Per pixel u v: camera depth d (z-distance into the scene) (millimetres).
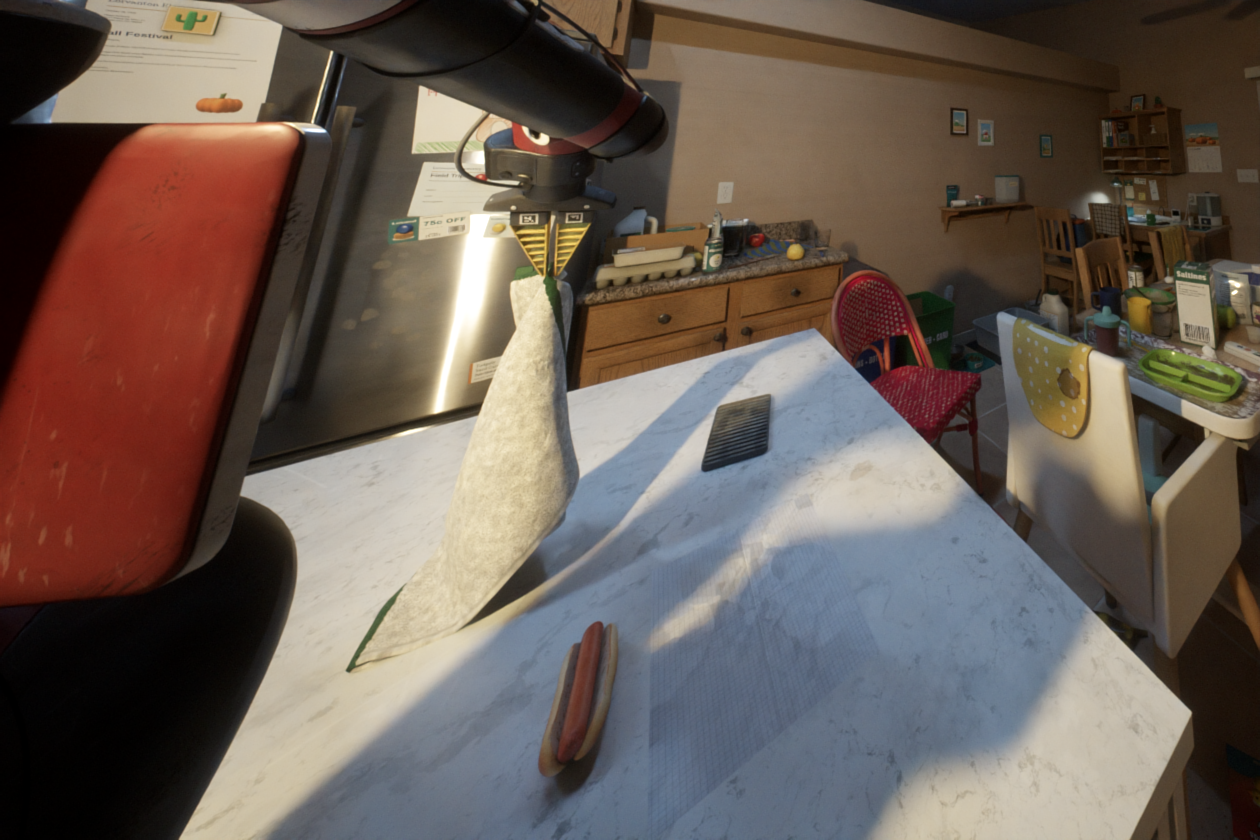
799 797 357
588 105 407
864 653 461
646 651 466
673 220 1999
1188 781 858
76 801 146
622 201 1890
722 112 2196
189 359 143
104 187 148
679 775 370
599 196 606
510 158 517
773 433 845
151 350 141
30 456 133
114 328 141
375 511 664
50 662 155
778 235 2267
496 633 487
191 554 138
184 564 137
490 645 474
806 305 1786
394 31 271
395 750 389
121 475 135
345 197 977
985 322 3062
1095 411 744
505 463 535
